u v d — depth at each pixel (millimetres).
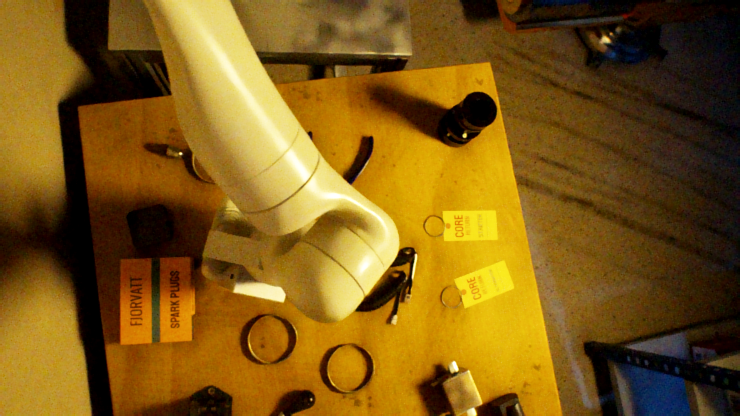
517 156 1772
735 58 1985
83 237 731
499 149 785
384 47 814
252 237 520
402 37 822
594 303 1746
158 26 257
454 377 698
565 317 1722
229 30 279
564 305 1727
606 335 1738
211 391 672
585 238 1773
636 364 1466
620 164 1835
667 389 1597
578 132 1824
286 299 704
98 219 677
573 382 1696
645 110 1883
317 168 341
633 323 1760
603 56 1826
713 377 1278
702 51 1963
